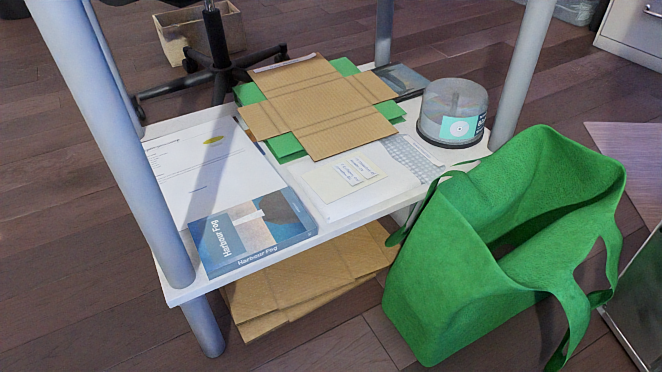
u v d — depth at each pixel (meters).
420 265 0.615
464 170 0.773
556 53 1.595
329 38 1.747
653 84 1.410
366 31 1.791
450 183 0.622
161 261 0.555
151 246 0.536
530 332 0.771
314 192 0.719
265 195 0.709
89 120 0.404
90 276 0.888
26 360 0.756
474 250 0.542
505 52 1.613
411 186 0.730
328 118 0.862
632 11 1.473
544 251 0.600
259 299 0.817
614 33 1.551
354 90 0.933
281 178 0.757
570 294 0.538
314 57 1.028
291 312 0.804
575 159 0.695
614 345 0.750
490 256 0.515
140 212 0.490
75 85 0.377
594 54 1.581
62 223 1.004
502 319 0.763
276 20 1.907
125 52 1.696
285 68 0.992
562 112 1.300
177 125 0.905
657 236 0.628
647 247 0.648
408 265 0.642
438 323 0.612
